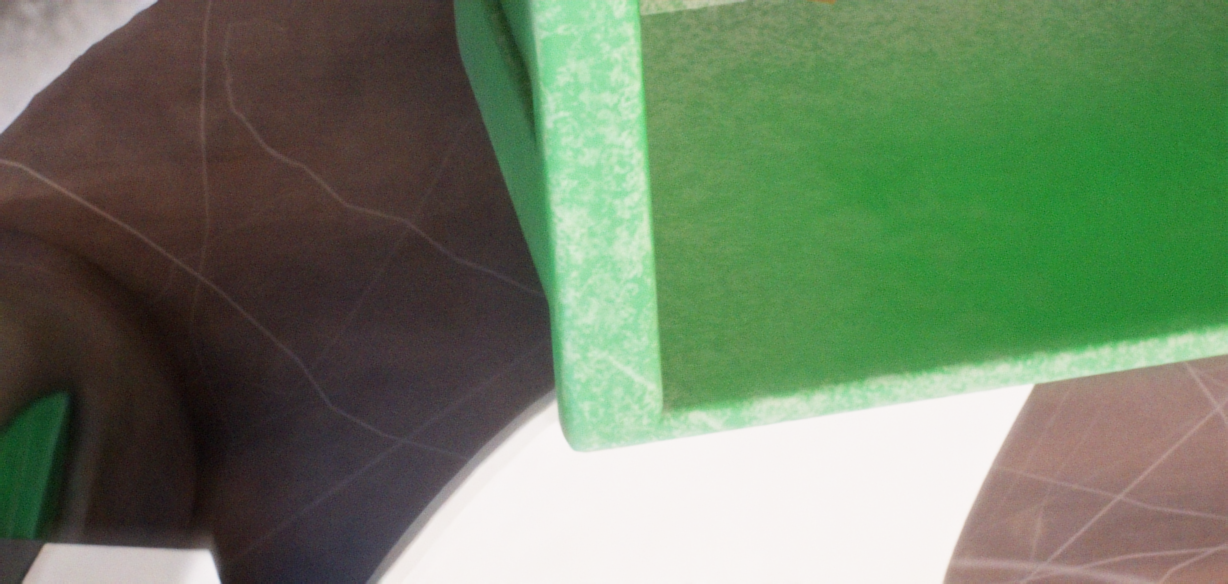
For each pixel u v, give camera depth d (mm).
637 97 225
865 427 322
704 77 289
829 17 299
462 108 307
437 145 308
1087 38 292
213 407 318
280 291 313
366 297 315
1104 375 339
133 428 296
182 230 307
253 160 305
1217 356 340
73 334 296
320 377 319
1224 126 275
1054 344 245
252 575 329
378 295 316
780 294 254
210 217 307
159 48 297
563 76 223
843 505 330
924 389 243
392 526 330
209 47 298
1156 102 280
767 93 285
